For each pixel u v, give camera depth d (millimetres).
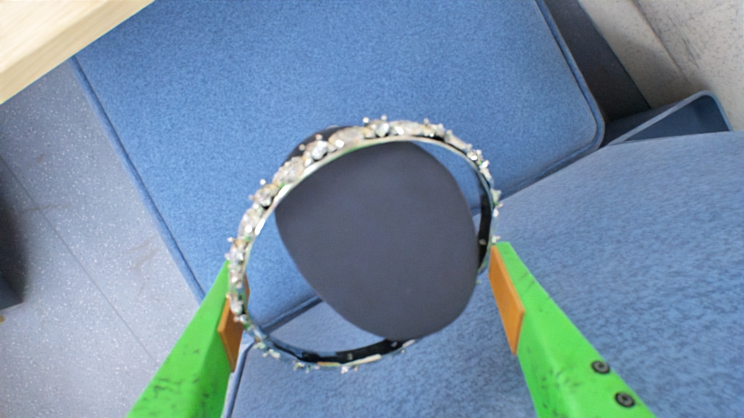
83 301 900
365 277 107
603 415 86
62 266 897
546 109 522
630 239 267
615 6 827
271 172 480
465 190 508
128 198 912
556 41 535
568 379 93
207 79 471
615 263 254
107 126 479
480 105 504
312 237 109
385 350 142
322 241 108
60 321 895
